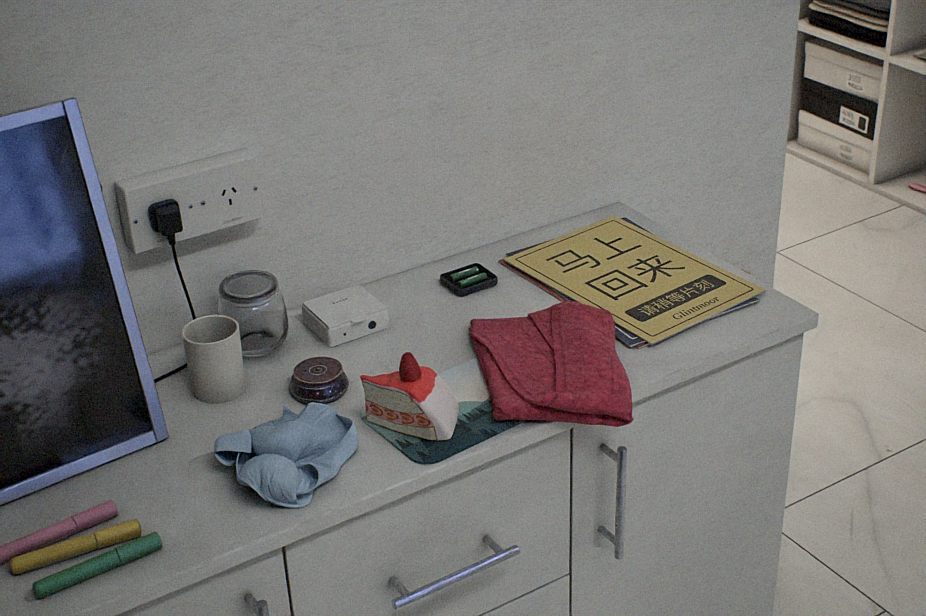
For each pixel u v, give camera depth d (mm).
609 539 1679
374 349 1700
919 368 3065
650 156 2047
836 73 3917
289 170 1712
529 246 1915
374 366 1665
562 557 1682
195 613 1394
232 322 1609
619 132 1992
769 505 1883
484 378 1626
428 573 1561
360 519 1466
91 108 1535
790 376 1782
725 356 1670
